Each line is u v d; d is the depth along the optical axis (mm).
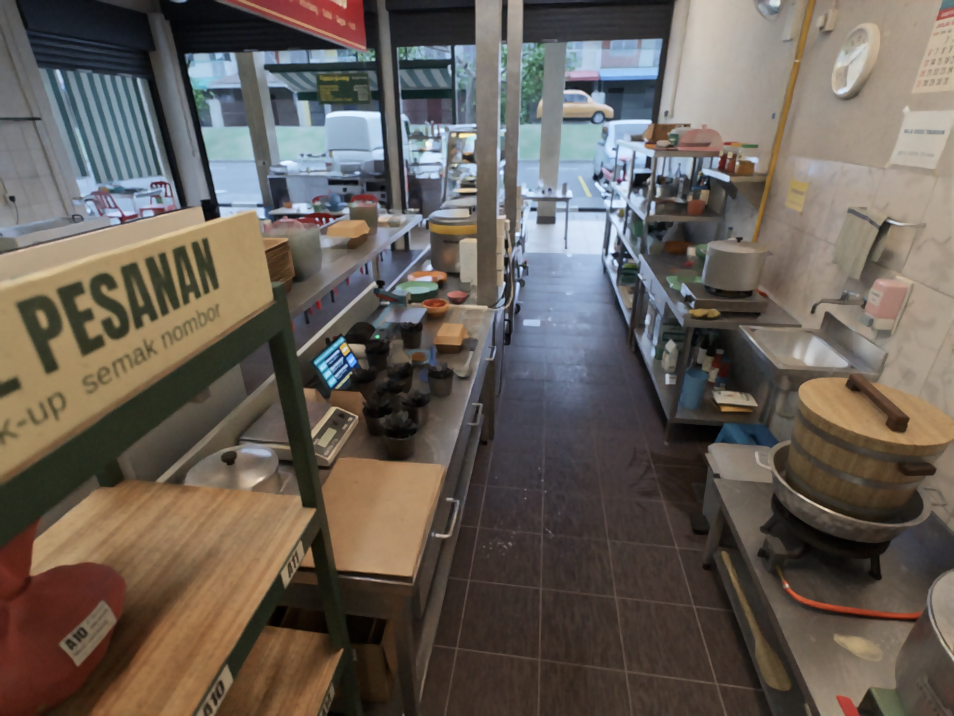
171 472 1182
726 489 1885
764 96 3069
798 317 2520
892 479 1354
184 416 1438
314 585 1174
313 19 4184
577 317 4781
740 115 3441
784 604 1438
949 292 1597
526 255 6989
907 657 1050
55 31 5078
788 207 2685
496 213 2377
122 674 630
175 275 524
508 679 1692
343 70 8792
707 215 3657
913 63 1813
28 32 4940
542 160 8622
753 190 2999
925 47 1759
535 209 10296
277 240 1294
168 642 668
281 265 1255
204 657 649
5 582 552
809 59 2553
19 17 4772
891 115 1915
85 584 631
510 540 2251
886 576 1522
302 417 821
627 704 1616
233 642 667
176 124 6752
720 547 2202
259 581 755
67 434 415
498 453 2840
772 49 2994
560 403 3334
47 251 1013
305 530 853
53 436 401
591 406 3295
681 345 3481
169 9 6215
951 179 1614
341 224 1802
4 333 360
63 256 1048
